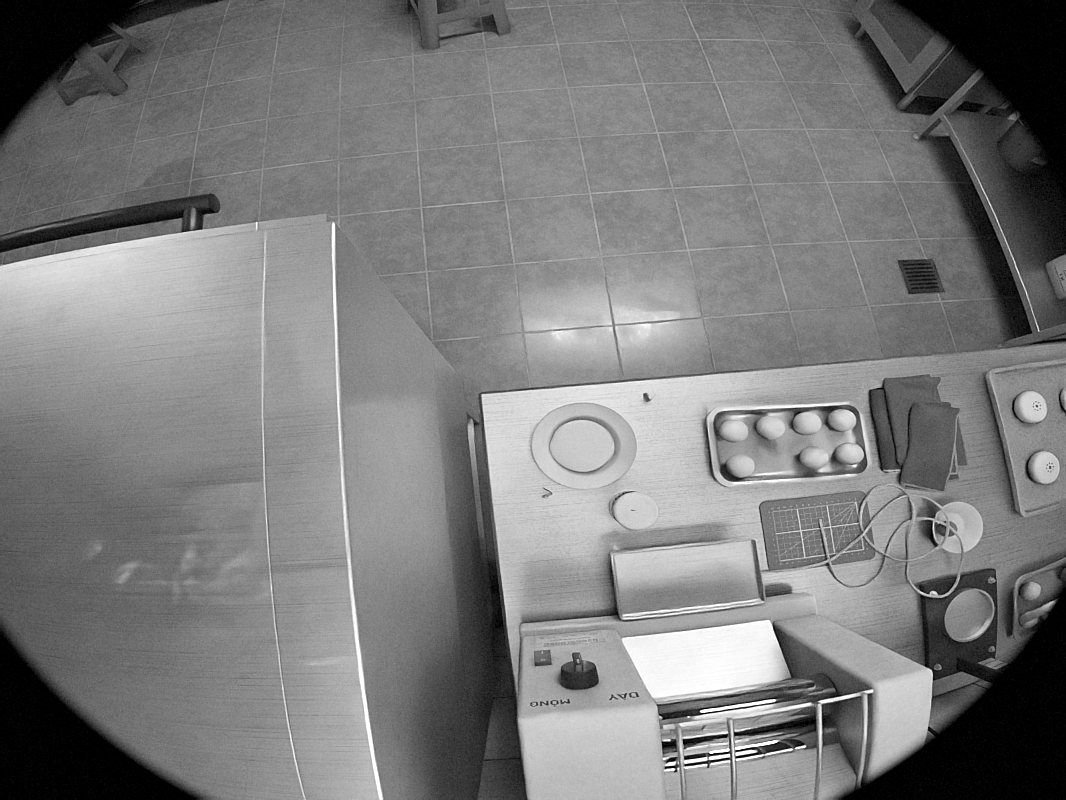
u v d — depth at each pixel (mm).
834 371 819
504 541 771
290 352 344
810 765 472
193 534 318
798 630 633
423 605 482
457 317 1712
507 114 1891
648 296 1716
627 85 1916
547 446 788
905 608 732
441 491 668
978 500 766
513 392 821
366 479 367
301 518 320
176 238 408
